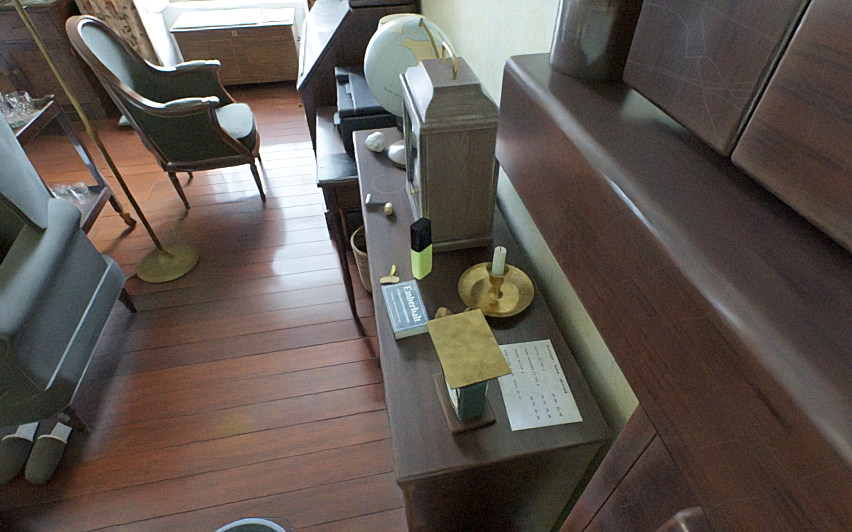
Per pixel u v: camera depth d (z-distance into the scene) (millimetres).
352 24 1774
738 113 82
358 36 1808
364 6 1748
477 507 759
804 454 58
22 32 3016
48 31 3039
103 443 1569
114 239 2403
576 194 111
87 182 2822
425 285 838
